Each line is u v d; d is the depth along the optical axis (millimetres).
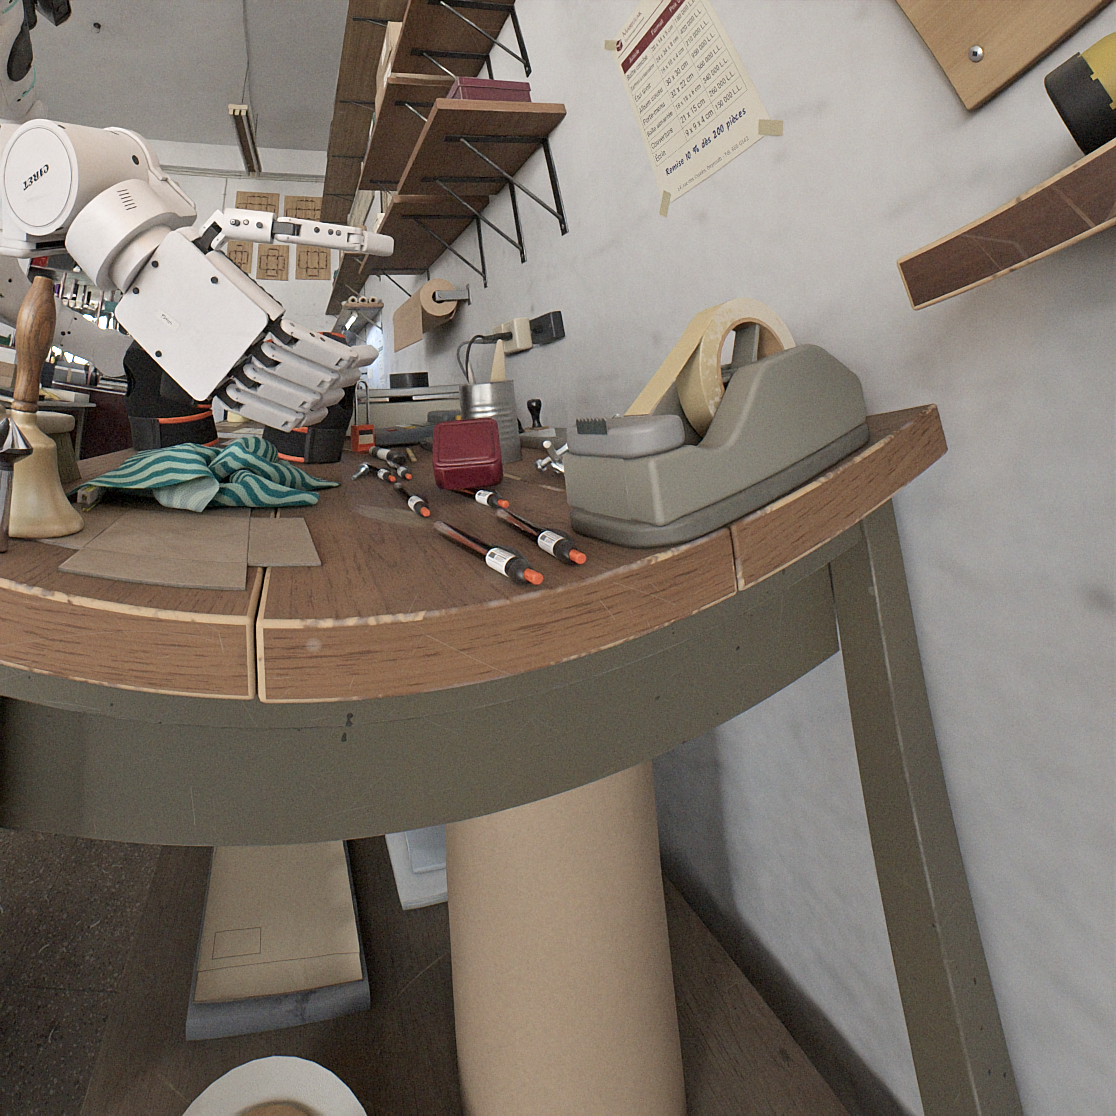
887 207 294
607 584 143
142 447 532
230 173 5611
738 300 283
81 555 154
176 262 270
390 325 2412
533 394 865
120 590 130
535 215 976
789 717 168
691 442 244
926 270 115
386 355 2457
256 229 283
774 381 216
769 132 438
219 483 301
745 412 204
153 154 355
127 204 277
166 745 106
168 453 303
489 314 1151
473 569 178
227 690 102
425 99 1495
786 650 146
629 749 117
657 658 155
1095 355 109
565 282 823
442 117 877
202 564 174
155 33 4098
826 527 151
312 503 326
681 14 595
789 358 226
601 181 755
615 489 200
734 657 149
